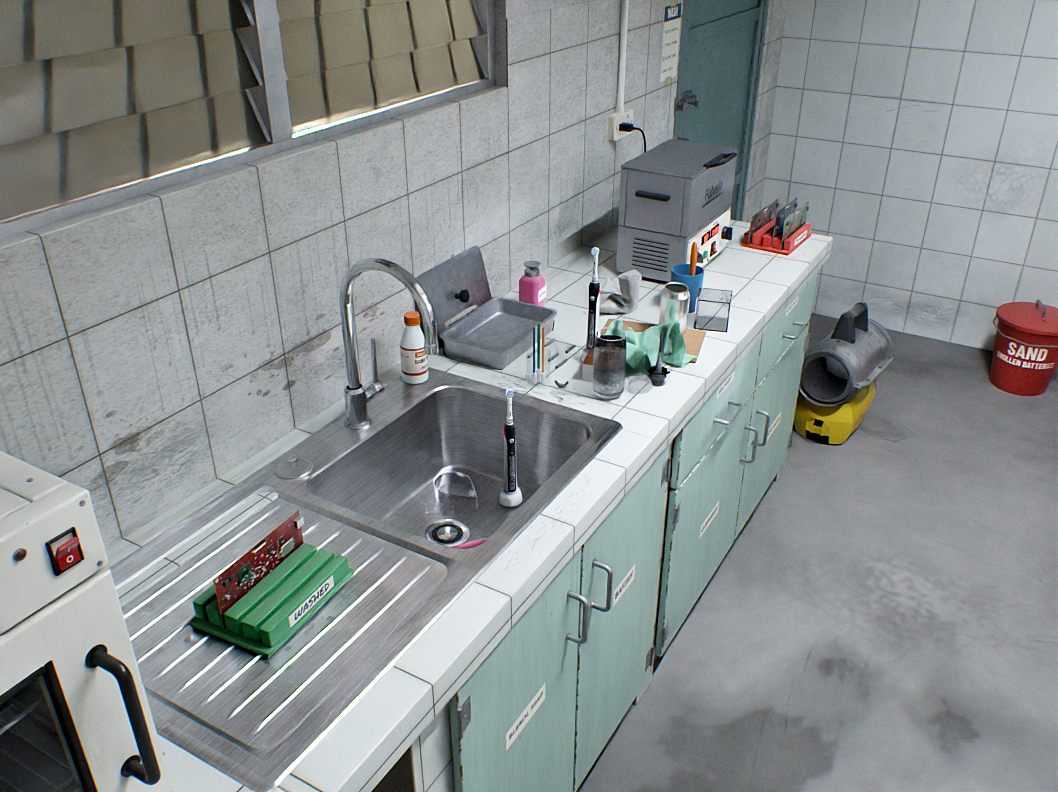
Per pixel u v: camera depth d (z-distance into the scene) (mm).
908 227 3948
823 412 3263
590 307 1974
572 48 2365
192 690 1218
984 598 2613
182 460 1564
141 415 1465
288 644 1292
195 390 1550
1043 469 3188
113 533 1476
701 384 1960
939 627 2510
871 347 3315
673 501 2043
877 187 3943
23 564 818
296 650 1282
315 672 1243
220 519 1537
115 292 1367
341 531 1517
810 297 2744
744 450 2496
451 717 1349
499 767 1527
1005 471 3176
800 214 2697
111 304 1366
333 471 1693
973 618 2542
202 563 1444
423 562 1448
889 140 3839
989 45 3515
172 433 1530
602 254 2633
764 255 2631
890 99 3771
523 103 2226
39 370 1292
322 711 1180
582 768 1934
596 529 1645
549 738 1706
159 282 1431
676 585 2228
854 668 2379
